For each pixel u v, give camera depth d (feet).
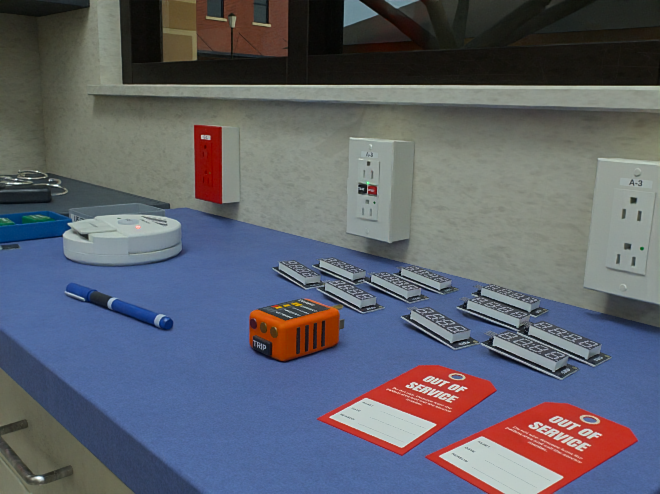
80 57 4.454
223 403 1.317
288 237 2.941
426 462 1.122
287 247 2.739
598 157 1.946
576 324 1.868
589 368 1.552
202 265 2.401
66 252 2.411
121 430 1.219
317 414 1.282
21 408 1.987
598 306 2.004
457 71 2.443
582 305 2.041
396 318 1.872
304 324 1.545
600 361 1.581
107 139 4.312
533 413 1.309
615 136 1.902
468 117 2.258
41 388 1.523
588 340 1.631
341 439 1.190
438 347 1.658
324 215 2.859
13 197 3.586
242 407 1.302
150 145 3.903
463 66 2.421
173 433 1.193
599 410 1.336
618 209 1.793
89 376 1.424
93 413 1.309
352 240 2.751
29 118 5.008
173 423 1.230
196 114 3.498
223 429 1.213
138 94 3.783
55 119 4.905
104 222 2.557
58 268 2.299
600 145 1.937
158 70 4.016
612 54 2.024
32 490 2.011
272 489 1.030
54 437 1.800
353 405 1.320
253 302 1.980
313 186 2.888
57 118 4.875
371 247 2.676
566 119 2.003
